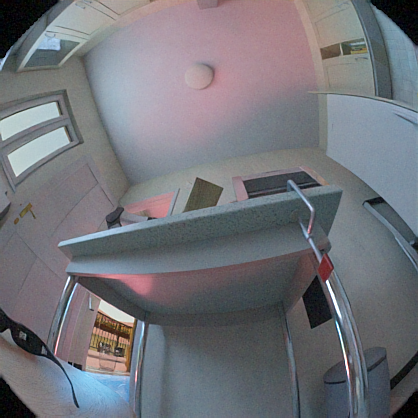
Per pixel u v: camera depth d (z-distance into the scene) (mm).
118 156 2056
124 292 468
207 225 248
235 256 226
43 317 446
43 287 561
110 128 1734
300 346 424
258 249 225
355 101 503
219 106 1692
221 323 544
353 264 597
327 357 331
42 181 780
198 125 1863
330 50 569
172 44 1037
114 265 266
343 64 517
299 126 1803
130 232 258
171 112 1716
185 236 264
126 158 2097
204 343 544
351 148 751
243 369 417
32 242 557
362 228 730
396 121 259
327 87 915
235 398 313
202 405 299
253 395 310
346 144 792
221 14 711
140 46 970
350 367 67
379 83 324
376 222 706
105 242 278
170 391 359
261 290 433
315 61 1018
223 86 1504
